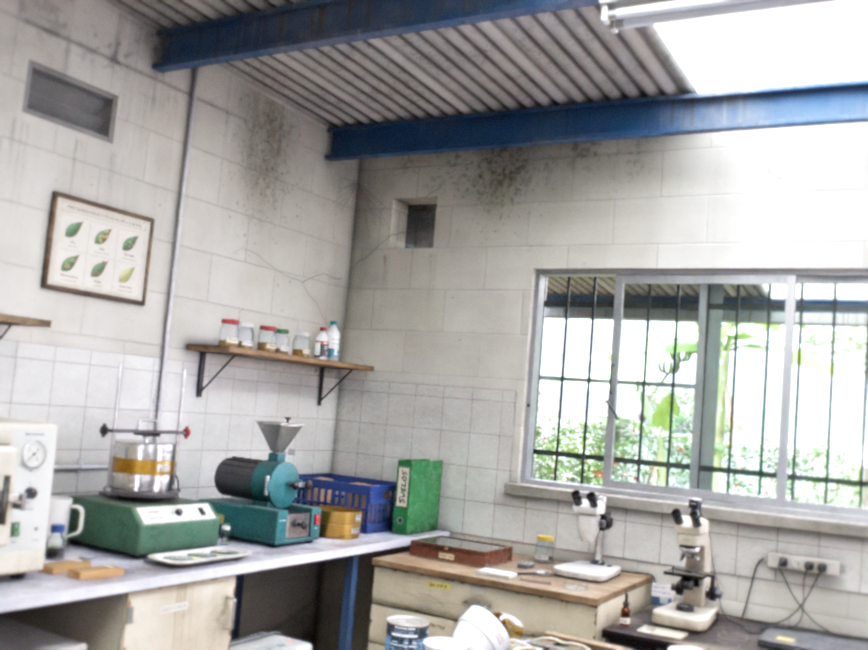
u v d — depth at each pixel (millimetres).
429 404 4267
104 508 2926
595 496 3458
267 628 4110
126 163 3356
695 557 3282
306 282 4297
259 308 4016
